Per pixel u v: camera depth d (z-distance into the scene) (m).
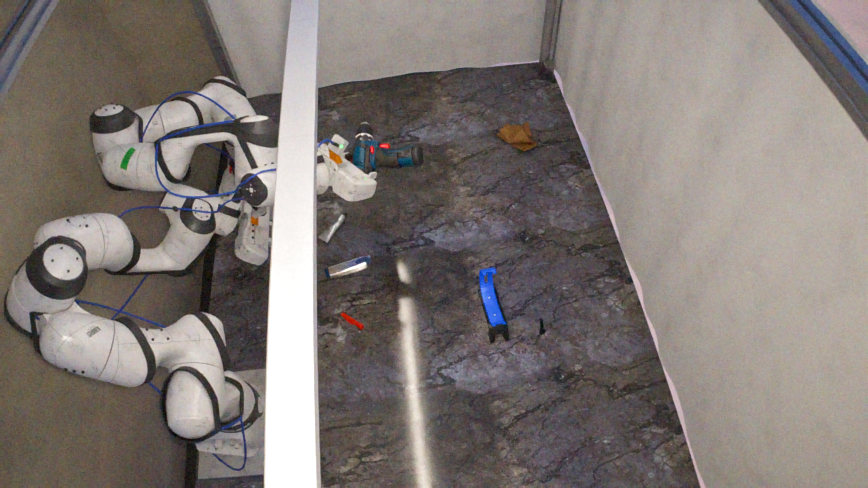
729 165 0.954
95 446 1.387
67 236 0.913
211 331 1.049
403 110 1.922
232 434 1.205
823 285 0.741
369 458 1.268
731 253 0.987
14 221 1.204
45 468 1.154
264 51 1.855
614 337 1.407
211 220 1.214
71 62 1.537
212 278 1.572
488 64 2.028
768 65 0.794
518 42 1.964
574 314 1.451
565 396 1.328
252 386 1.305
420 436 1.292
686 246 1.166
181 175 1.181
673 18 1.079
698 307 1.138
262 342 1.450
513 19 1.880
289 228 0.465
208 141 1.138
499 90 1.957
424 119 1.891
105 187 1.684
